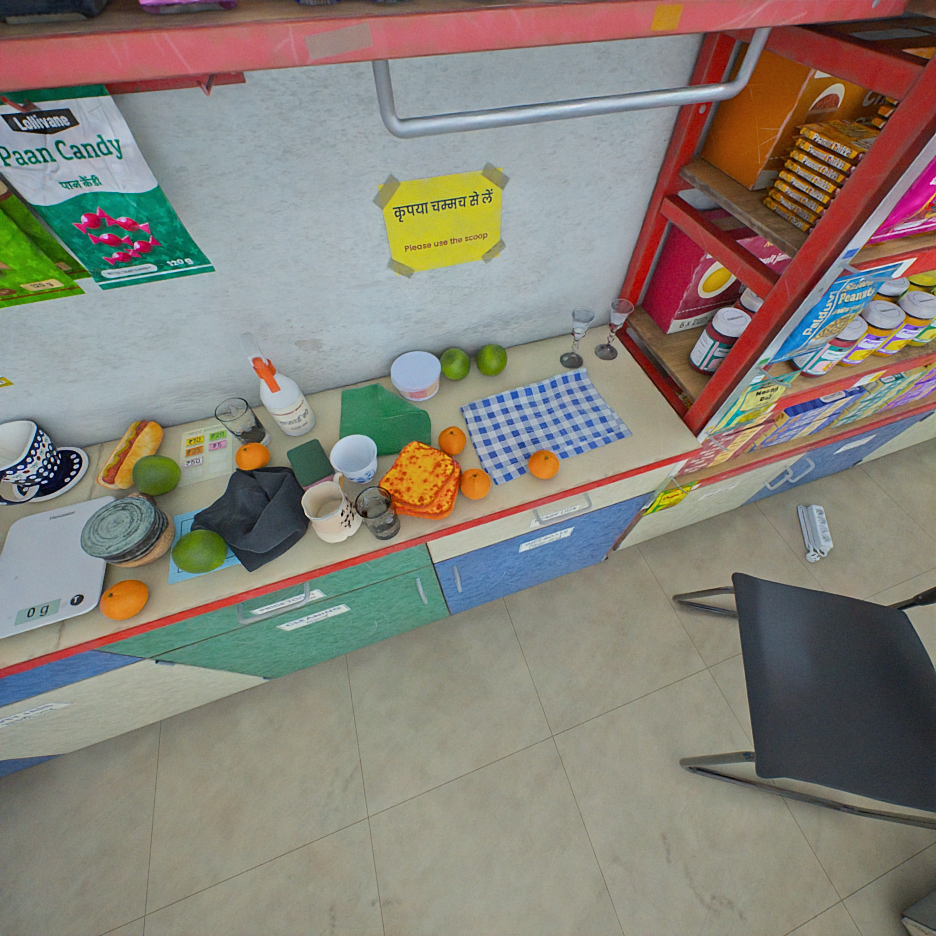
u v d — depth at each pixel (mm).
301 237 632
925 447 1884
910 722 892
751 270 625
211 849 1108
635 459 800
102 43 259
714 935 1028
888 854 1115
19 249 445
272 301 698
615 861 1102
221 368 769
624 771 1210
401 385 840
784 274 574
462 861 1099
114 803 1159
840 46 451
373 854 1105
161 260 500
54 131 390
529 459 760
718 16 357
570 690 1326
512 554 1024
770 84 588
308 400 877
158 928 1026
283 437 821
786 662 956
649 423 850
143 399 767
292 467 746
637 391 900
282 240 626
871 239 443
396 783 1190
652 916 1046
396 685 1329
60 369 672
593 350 973
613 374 929
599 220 783
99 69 267
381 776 1198
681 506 1280
